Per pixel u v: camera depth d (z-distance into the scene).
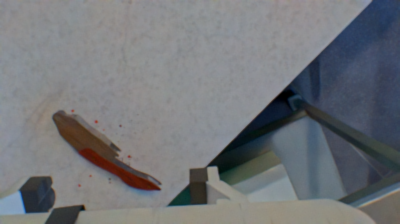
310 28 0.304
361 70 1.155
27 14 0.289
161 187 0.333
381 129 1.210
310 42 0.307
